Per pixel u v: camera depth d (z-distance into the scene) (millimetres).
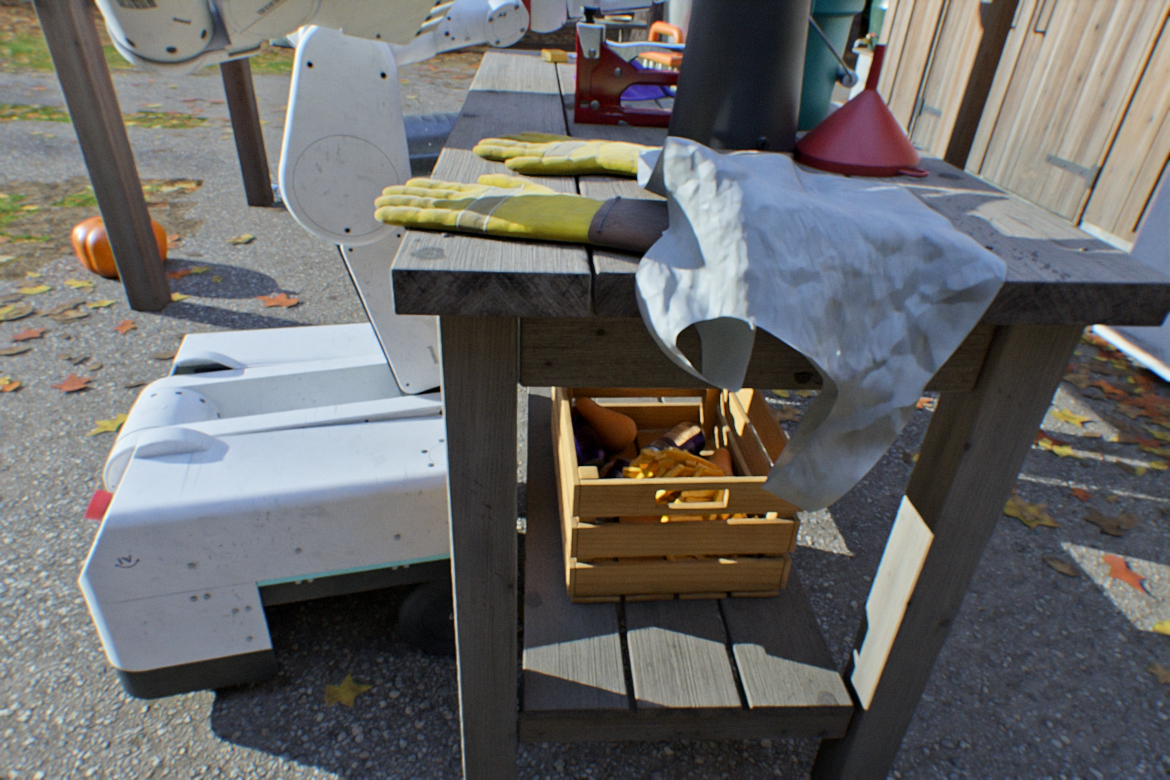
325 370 1212
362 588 1059
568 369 633
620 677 896
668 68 1329
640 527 927
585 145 800
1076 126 3353
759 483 906
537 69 1395
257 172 3038
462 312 544
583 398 1265
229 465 997
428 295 536
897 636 815
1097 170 3200
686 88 817
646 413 1311
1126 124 3081
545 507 1160
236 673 1079
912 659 836
